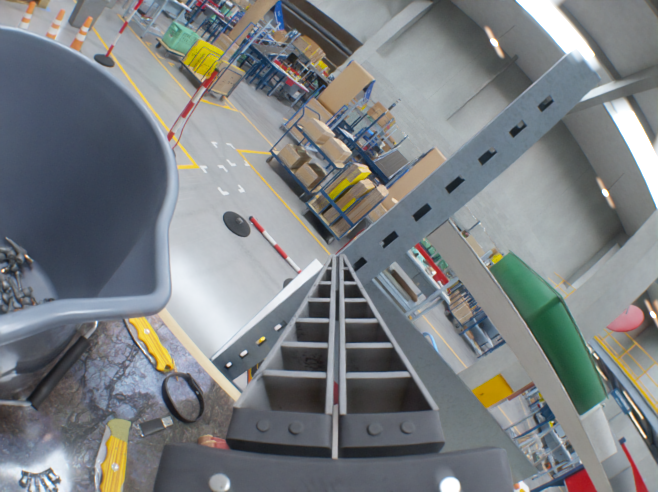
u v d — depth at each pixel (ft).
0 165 0.613
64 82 0.616
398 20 42.556
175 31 12.285
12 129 0.582
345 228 12.397
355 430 0.266
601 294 7.971
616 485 1.137
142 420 0.914
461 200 1.001
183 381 1.188
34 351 0.351
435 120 46.137
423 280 12.930
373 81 18.670
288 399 0.360
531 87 0.817
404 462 0.211
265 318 1.359
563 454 11.726
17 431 0.487
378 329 0.429
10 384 0.381
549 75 0.780
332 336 0.398
